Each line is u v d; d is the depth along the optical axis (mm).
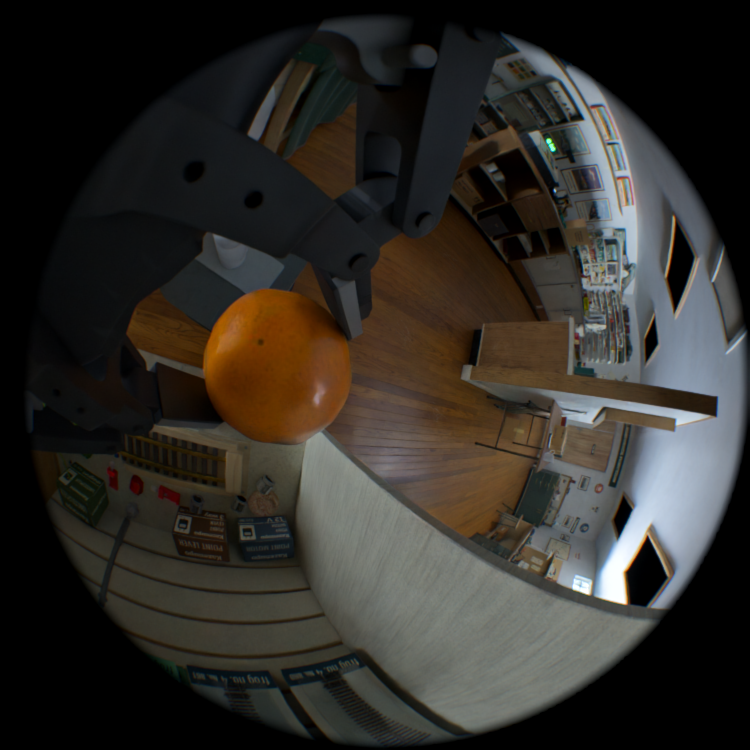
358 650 138
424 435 1520
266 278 556
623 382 684
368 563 192
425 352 1432
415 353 1378
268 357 55
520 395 1729
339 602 209
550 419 1309
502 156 999
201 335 660
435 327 1469
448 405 1652
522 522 2992
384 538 187
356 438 1180
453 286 1560
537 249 1673
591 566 1508
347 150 856
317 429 78
